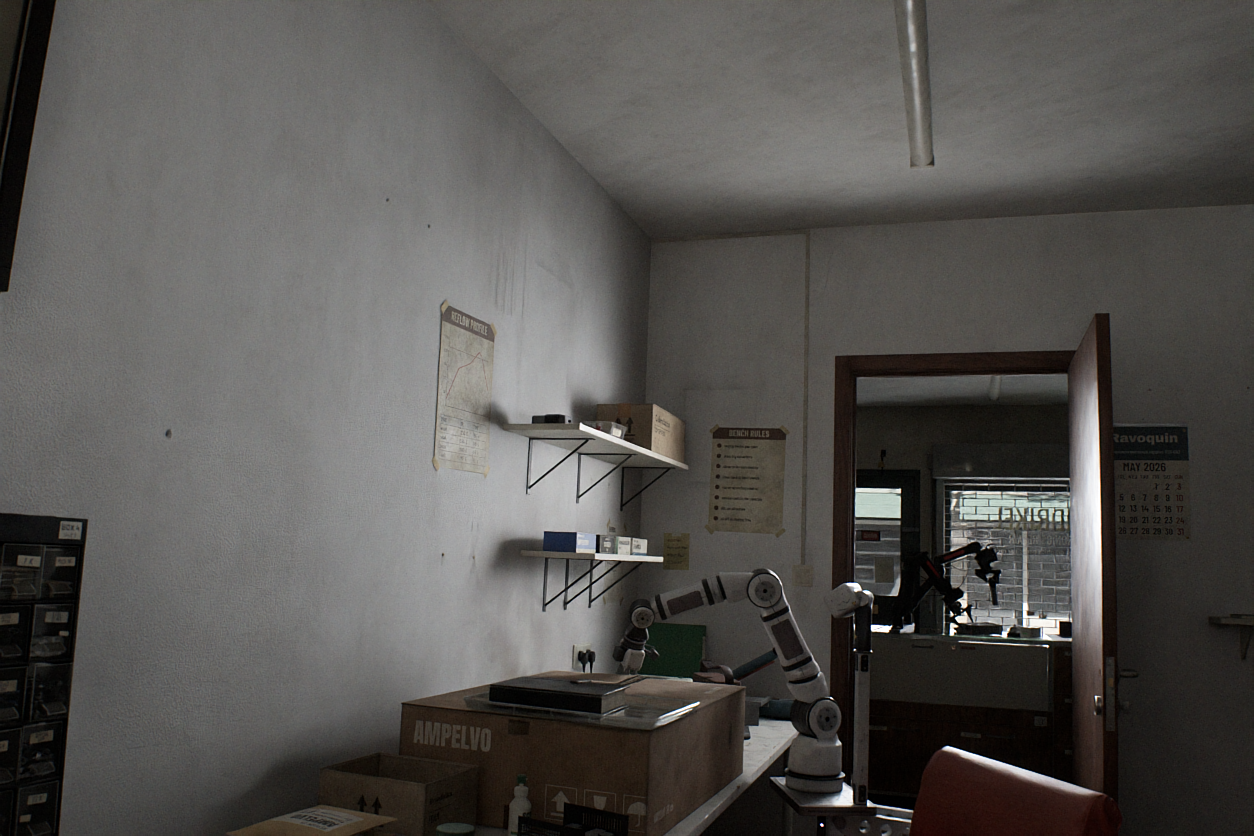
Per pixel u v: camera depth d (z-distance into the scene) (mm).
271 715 1896
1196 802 3302
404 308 2372
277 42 1922
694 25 2534
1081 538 3219
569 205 3375
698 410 4083
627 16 2505
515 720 2019
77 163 1475
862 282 3945
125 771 1552
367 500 2219
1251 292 3483
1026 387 7257
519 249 2992
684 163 3434
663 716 2083
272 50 1908
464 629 2645
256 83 1865
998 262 3787
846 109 2967
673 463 3694
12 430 1370
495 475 2830
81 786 1469
